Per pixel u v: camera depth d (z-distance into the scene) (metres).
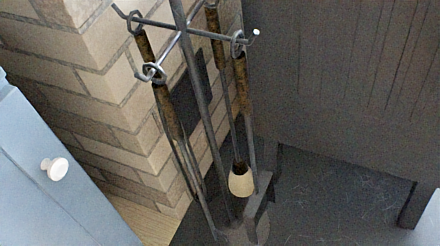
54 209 0.558
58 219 0.571
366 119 0.707
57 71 0.630
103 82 0.592
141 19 0.502
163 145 0.798
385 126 0.700
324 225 0.931
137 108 0.677
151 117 0.726
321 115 0.750
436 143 0.679
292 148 1.066
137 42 0.530
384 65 0.594
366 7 0.533
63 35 0.537
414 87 0.602
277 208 0.972
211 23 0.546
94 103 0.664
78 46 0.542
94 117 0.711
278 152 0.920
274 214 0.964
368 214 0.931
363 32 0.565
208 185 1.037
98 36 0.544
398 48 0.561
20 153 0.470
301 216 0.951
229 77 1.026
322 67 0.646
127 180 0.918
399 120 0.670
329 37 0.597
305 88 0.706
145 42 0.531
